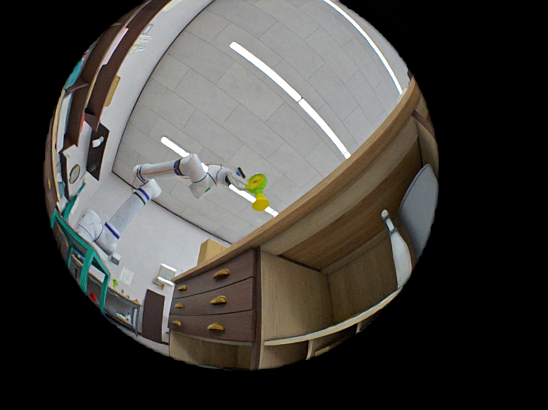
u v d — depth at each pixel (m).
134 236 2.792
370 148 0.377
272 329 0.360
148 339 1.233
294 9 1.521
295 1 1.398
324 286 0.672
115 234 0.974
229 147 2.885
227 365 0.513
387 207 0.501
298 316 0.450
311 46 1.890
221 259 0.681
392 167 0.383
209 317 0.506
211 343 0.694
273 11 1.598
